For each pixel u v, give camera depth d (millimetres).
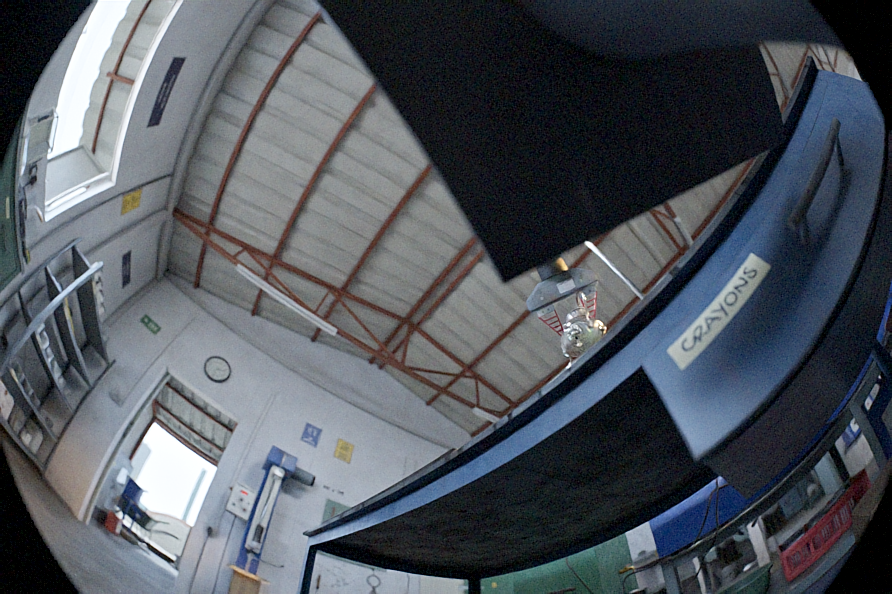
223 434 3808
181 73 1155
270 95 1996
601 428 384
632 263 3194
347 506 2513
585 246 3248
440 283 3768
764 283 162
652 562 1868
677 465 494
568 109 151
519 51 133
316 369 3592
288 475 2169
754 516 379
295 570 1661
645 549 2323
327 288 3353
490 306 3741
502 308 3727
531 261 204
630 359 284
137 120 1037
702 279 244
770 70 1466
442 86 146
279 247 2951
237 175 2402
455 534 617
